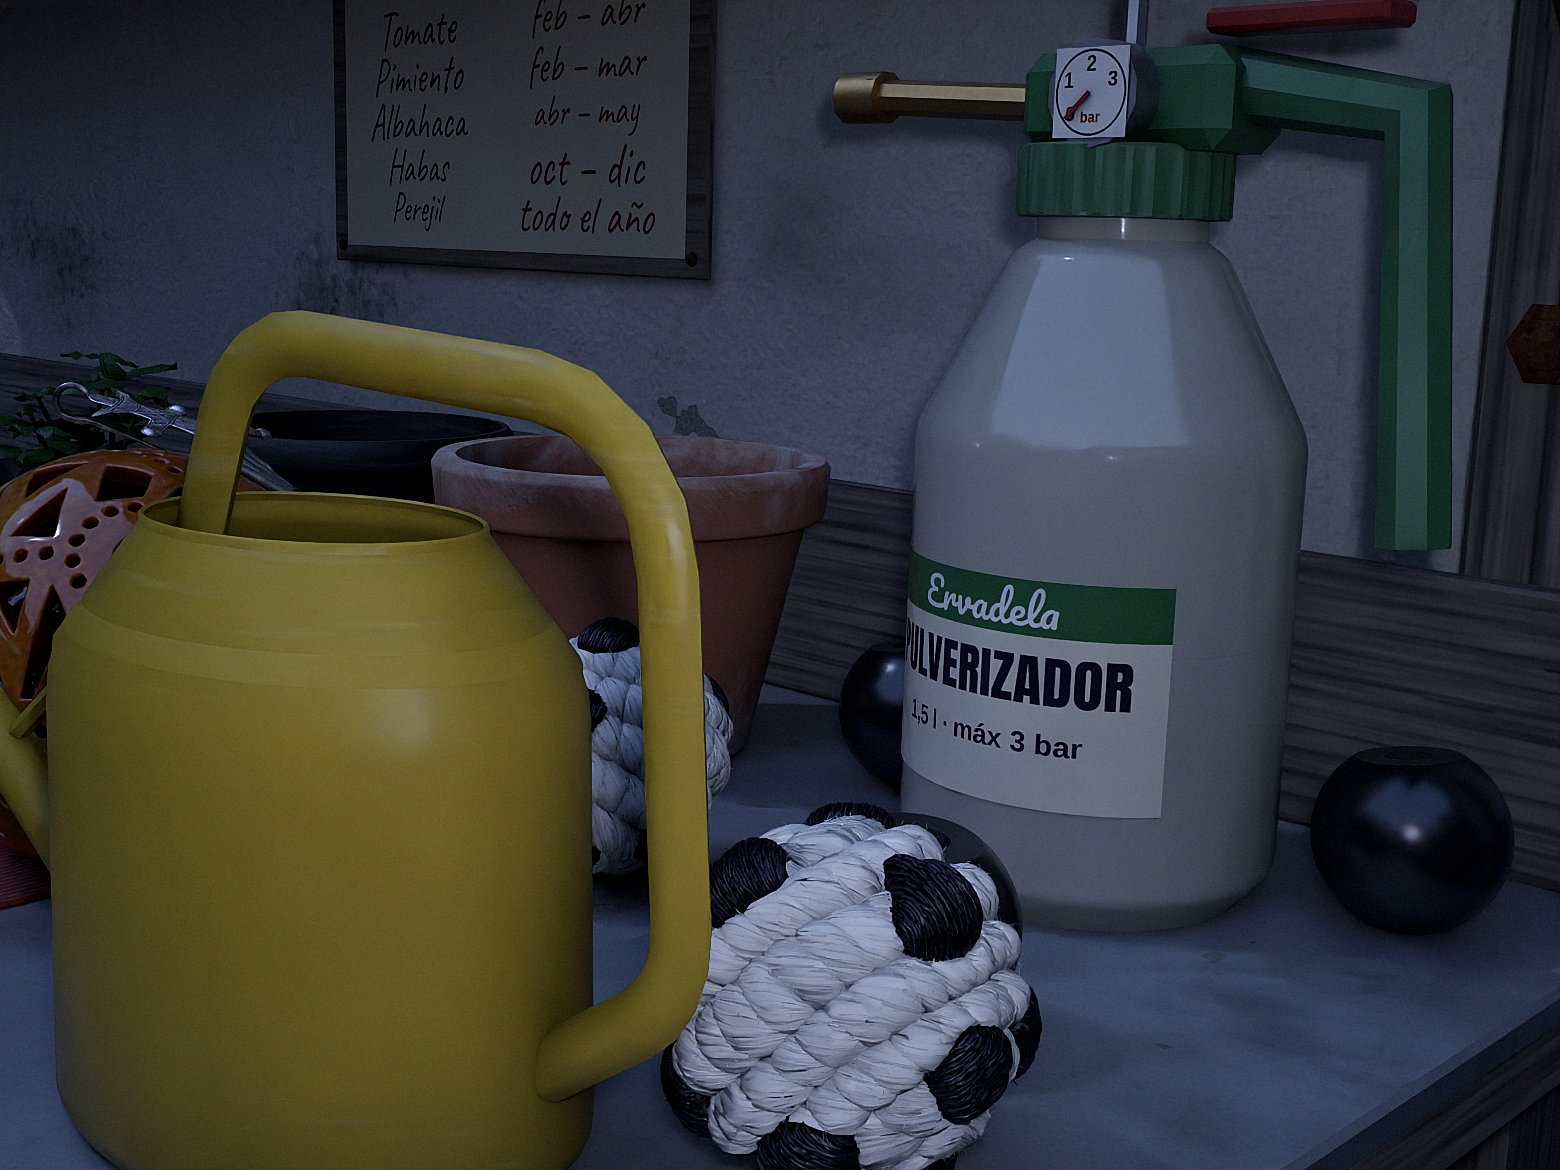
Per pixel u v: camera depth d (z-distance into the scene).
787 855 0.393
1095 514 0.539
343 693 0.365
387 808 0.366
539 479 0.672
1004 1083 0.382
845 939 0.373
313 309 1.210
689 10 0.921
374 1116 0.377
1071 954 0.552
